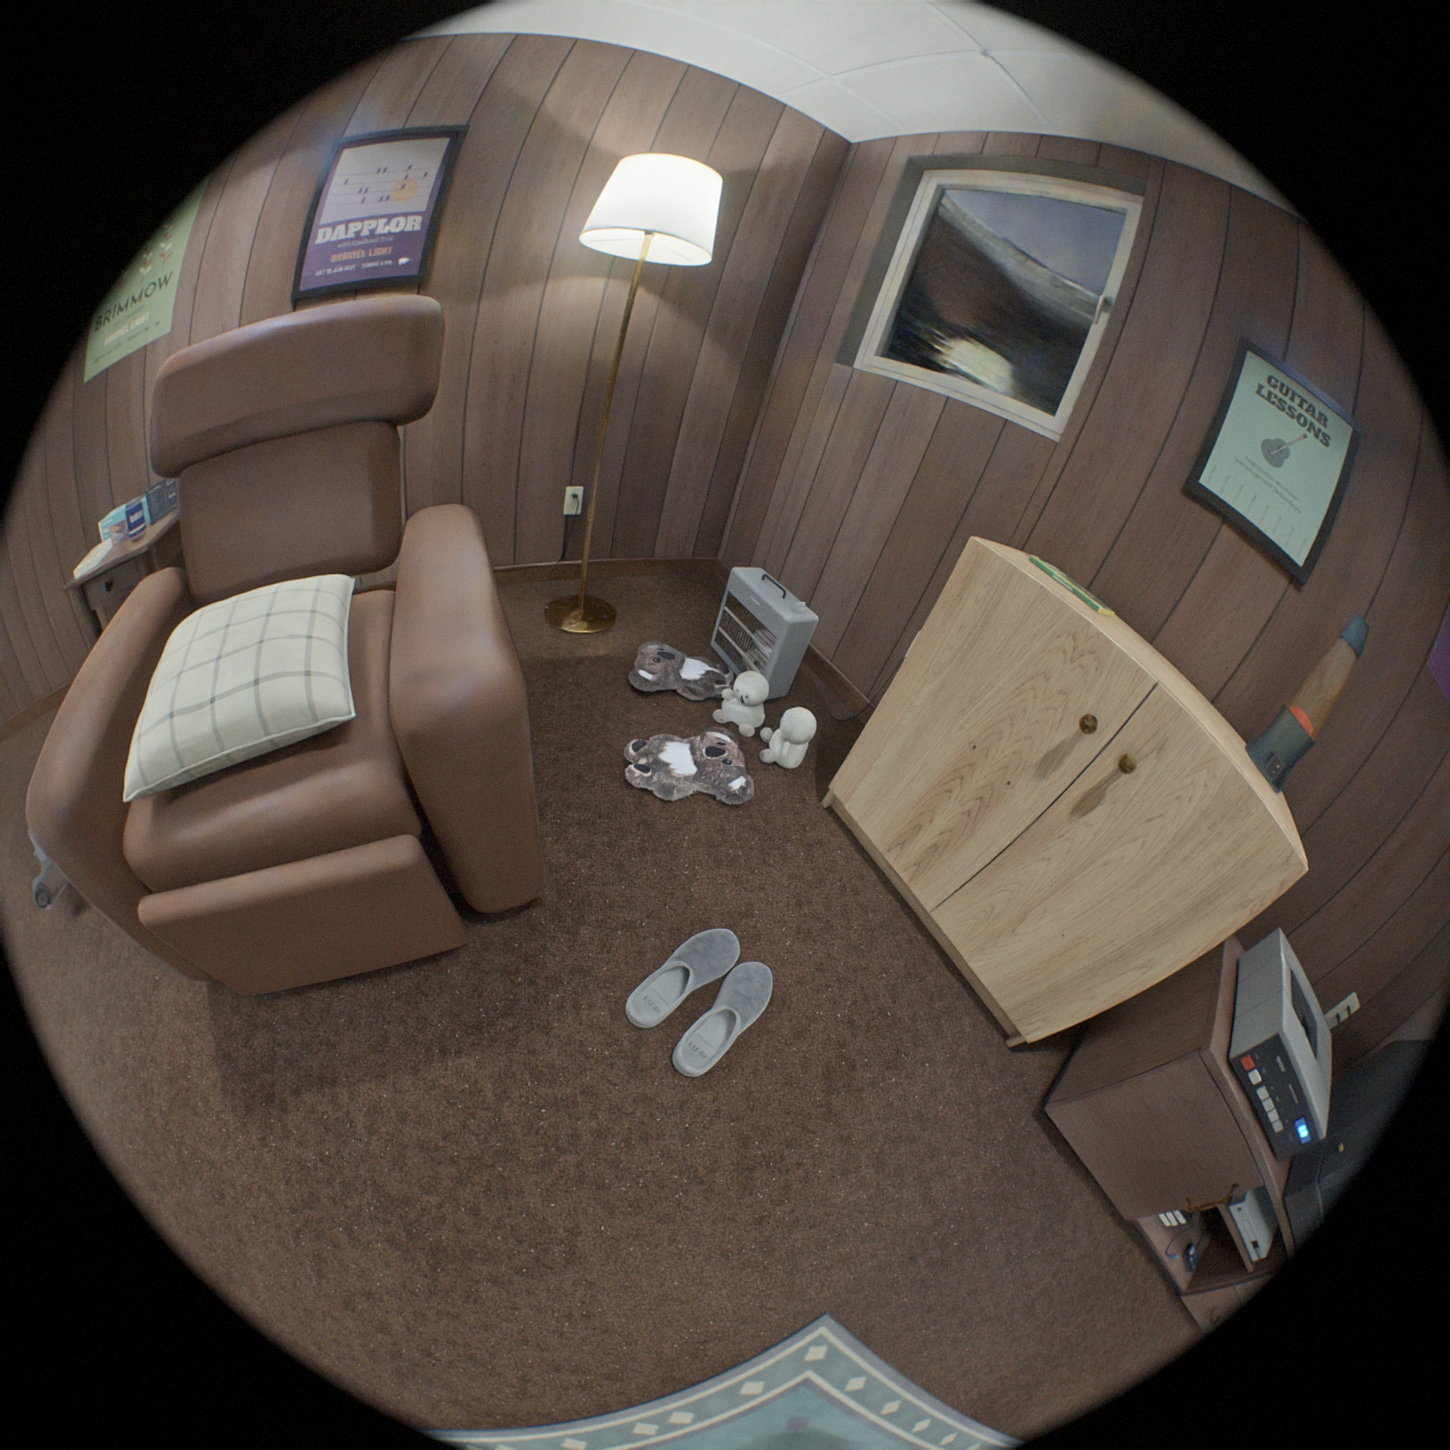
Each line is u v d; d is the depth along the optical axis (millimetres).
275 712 343
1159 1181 334
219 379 247
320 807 386
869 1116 662
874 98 396
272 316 437
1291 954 367
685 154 672
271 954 379
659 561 1968
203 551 394
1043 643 653
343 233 386
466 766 455
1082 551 853
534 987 708
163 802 257
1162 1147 365
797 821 1181
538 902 833
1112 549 787
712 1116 620
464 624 465
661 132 569
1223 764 416
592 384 1258
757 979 795
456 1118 485
